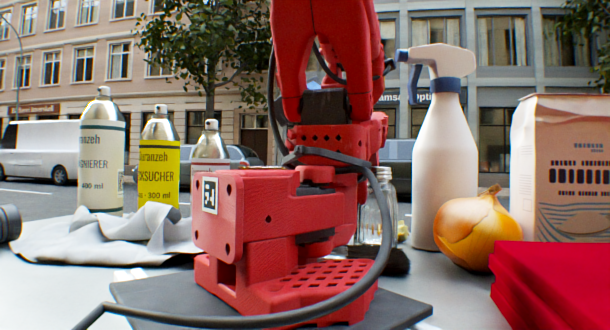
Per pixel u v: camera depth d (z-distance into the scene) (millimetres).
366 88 227
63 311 215
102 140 503
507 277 215
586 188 298
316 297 160
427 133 414
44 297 234
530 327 181
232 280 195
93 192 497
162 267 325
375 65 336
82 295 245
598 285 153
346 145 231
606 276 164
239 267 171
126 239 400
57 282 266
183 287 206
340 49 221
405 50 422
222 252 167
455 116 410
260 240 170
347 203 250
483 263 299
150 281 213
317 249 209
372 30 292
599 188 296
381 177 398
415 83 420
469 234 300
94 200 497
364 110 233
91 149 498
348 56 221
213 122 481
